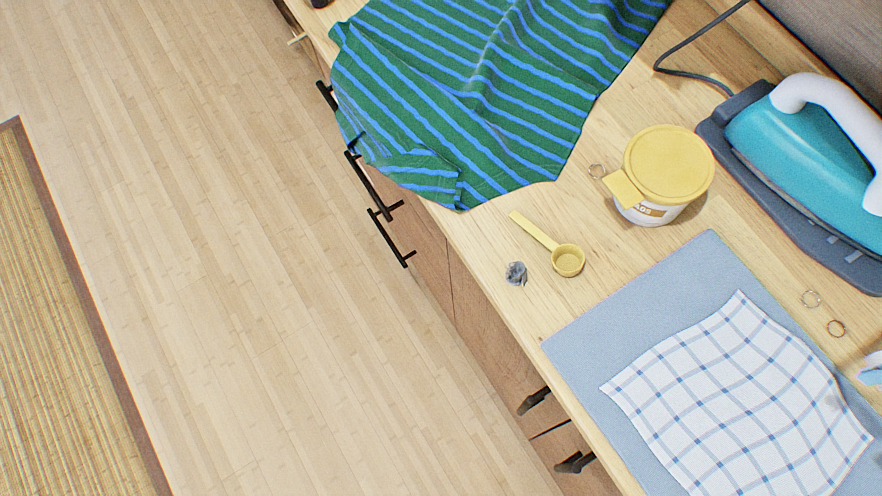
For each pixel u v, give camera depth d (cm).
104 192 174.5
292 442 145.8
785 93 64.3
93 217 171.7
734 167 71.4
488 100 77.3
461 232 71.7
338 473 142.5
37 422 151.2
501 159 73.5
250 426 147.7
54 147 181.3
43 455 148.1
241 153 176.5
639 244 69.8
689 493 59.0
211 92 185.2
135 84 188.1
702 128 73.6
